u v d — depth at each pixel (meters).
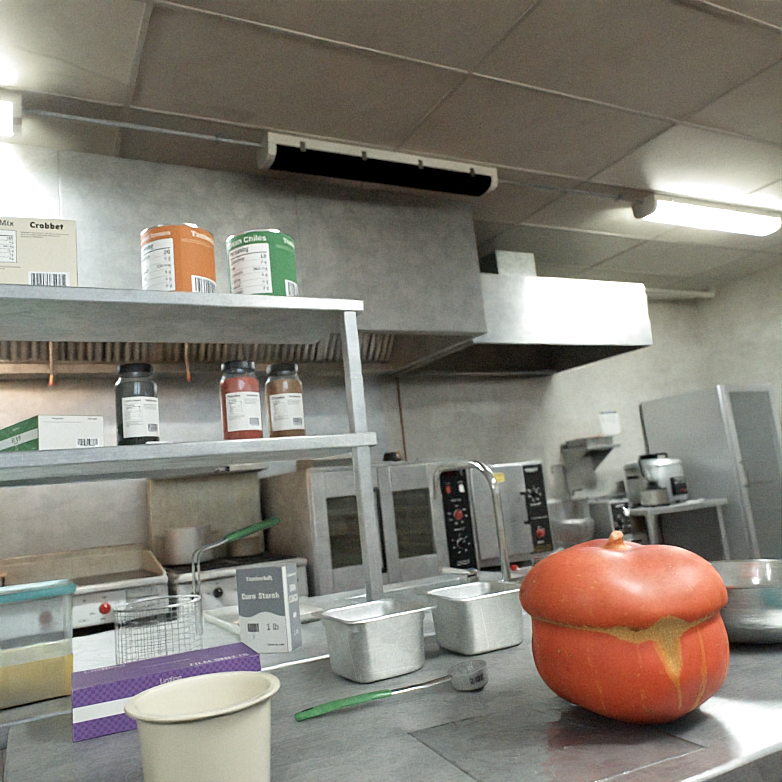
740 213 4.361
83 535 3.790
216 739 0.660
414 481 3.708
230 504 3.988
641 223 4.502
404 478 3.685
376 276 3.491
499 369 5.315
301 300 1.438
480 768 0.713
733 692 0.868
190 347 4.076
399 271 3.560
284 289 1.506
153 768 0.666
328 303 1.465
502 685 0.995
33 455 1.158
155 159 3.078
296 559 3.372
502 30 2.433
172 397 4.152
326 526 3.435
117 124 2.733
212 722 0.660
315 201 3.421
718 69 2.811
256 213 3.259
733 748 0.701
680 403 5.506
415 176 3.287
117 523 3.879
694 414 5.391
